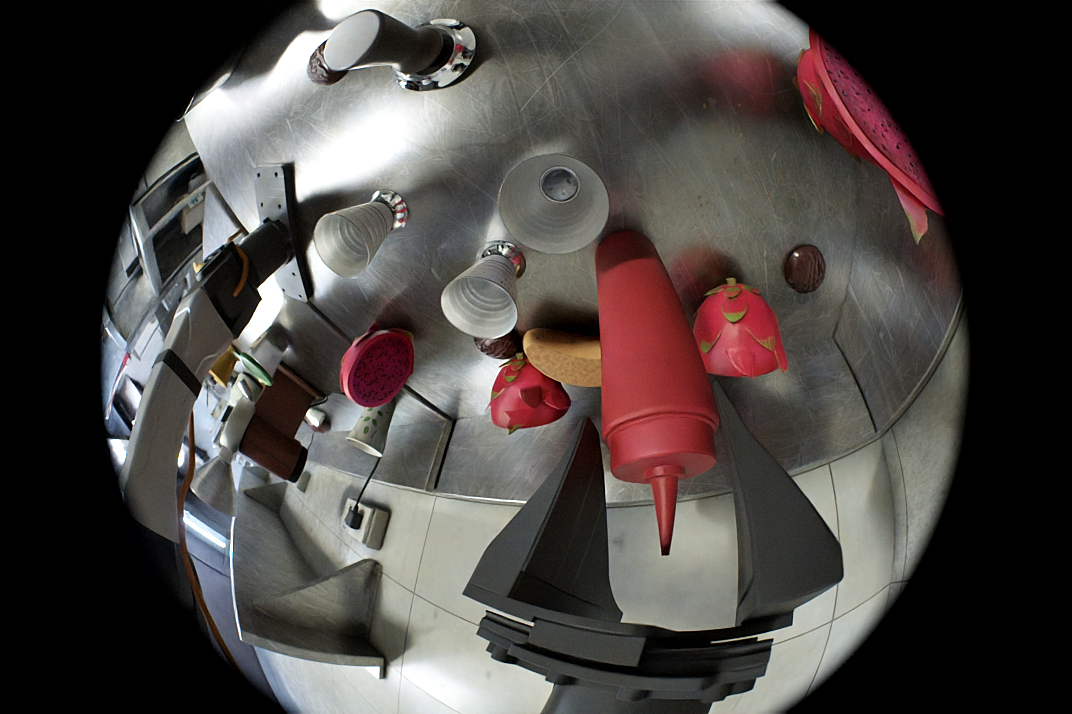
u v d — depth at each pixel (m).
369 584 0.336
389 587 0.328
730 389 0.263
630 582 0.210
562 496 0.084
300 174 0.146
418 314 0.287
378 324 0.309
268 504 0.810
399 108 0.116
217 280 0.103
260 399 0.413
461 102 0.118
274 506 0.840
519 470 0.351
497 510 0.357
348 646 0.186
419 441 0.511
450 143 0.143
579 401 0.376
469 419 0.474
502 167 0.158
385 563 0.372
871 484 0.095
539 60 0.091
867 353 0.127
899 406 0.070
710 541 0.196
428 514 0.411
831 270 0.144
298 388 0.514
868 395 0.128
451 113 0.124
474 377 0.371
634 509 0.268
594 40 0.074
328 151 0.135
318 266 0.239
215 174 0.096
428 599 0.289
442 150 0.147
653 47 0.068
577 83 0.103
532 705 0.118
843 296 0.155
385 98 0.107
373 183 0.166
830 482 0.142
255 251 0.153
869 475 0.103
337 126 0.118
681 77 0.081
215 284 0.101
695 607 0.154
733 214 0.149
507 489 0.340
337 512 0.558
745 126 0.092
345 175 0.157
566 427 0.359
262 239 0.159
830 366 0.187
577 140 0.136
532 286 0.240
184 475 1.148
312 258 0.230
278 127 0.096
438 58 0.080
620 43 0.072
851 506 0.105
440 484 0.405
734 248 0.171
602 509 0.101
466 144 0.144
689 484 0.229
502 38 0.077
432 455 0.463
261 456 0.371
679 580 0.185
